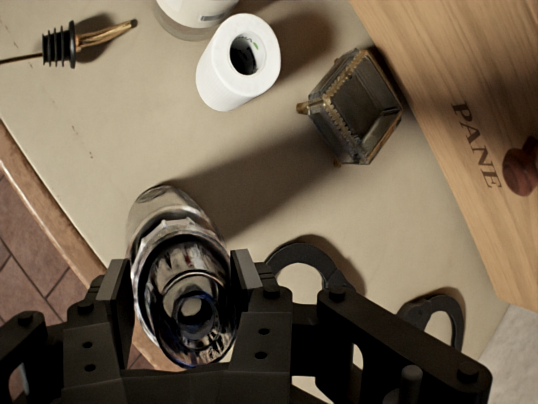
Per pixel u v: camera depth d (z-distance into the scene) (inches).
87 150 11.82
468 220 14.79
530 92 8.75
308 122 13.70
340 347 4.61
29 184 11.34
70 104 11.58
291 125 13.54
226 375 2.90
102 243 12.11
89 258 12.00
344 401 4.38
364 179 14.40
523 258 12.77
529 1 7.70
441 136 13.36
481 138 11.55
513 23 8.02
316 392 14.39
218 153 12.95
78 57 11.55
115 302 4.86
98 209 12.02
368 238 14.58
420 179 15.09
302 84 13.57
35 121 11.30
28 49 11.06
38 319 4.21
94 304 4.62
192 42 12.51
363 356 4.04
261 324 3.79
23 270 43.00
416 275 15.29
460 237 15.85
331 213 14.11
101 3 11.62
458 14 9.45
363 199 14.43
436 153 14.21
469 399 2.93
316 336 4.62
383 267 14.83
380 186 14.60
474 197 13.62
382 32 12.71
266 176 13.41
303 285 13.98
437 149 14.01
